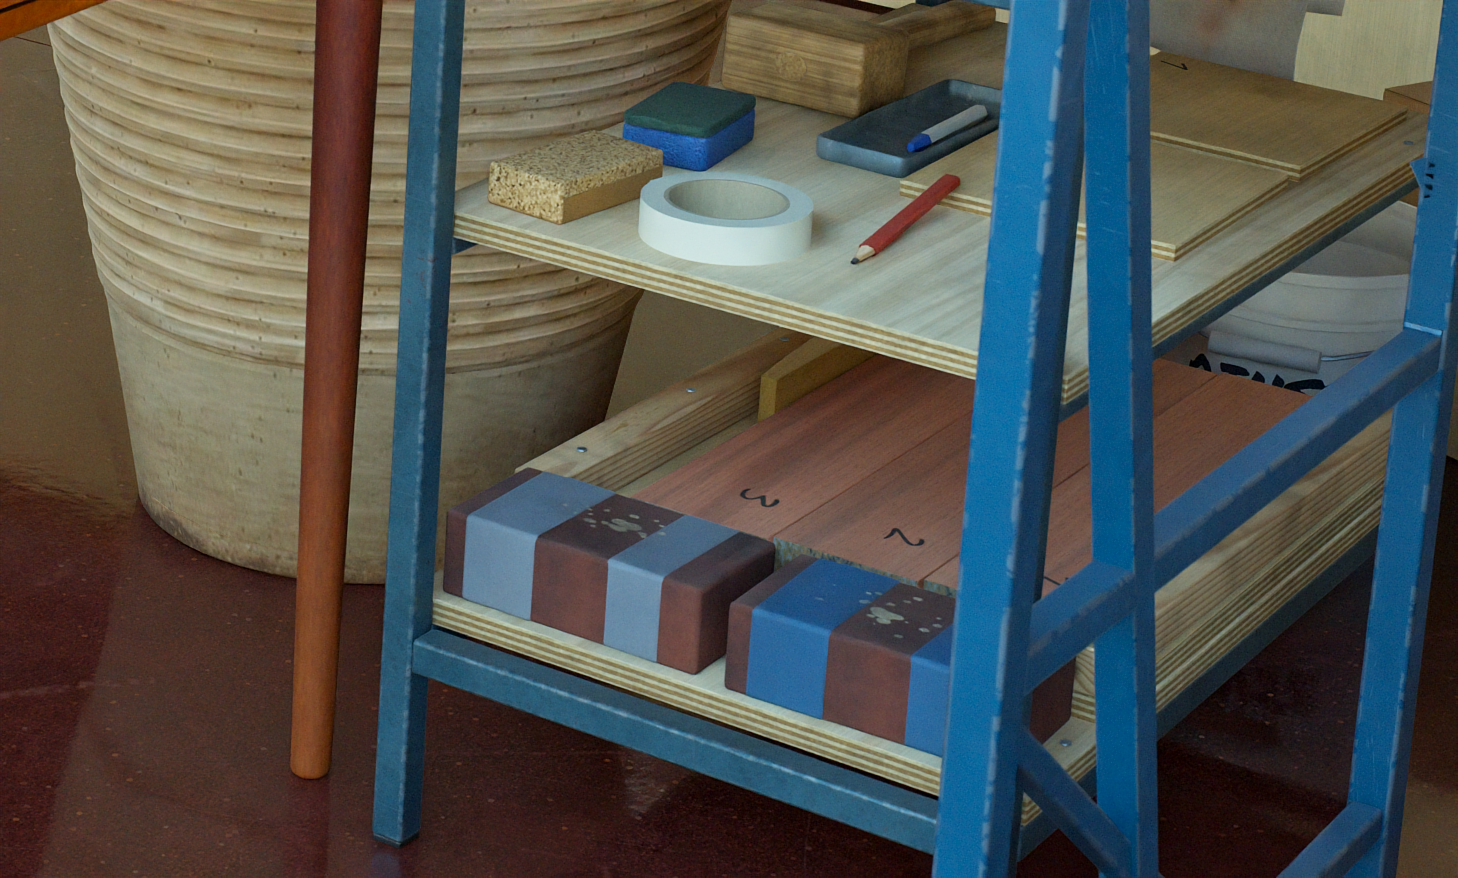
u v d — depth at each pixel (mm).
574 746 2648
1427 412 2331
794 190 2401
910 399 2752
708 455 2621
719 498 2547
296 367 2804
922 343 2225
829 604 2350
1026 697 2217
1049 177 1733
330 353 2487
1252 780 2668
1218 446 2702
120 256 2868
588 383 2922
